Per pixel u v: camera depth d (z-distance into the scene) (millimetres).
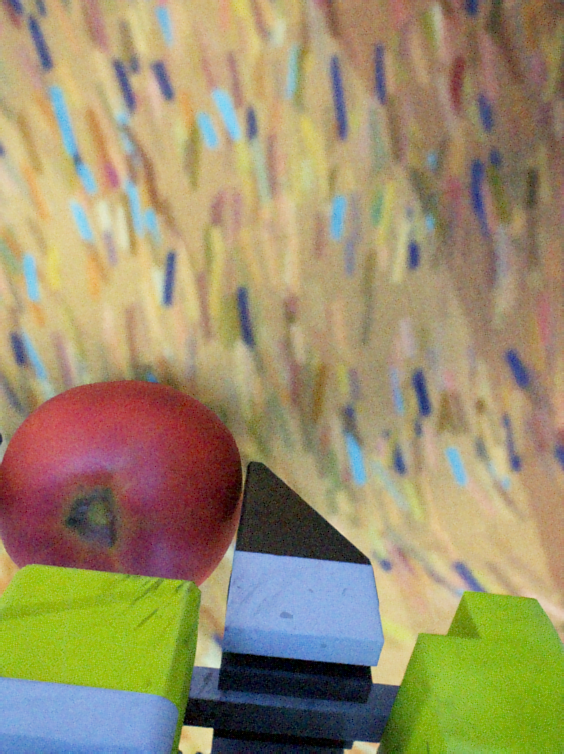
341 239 167
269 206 166
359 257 167
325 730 80
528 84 158
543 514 176
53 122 166
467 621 76
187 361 174
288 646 75
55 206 169
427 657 67
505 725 61
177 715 54
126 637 58
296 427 176
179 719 57
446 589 181
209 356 174
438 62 159
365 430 175
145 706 52
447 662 67
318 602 79
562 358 169
